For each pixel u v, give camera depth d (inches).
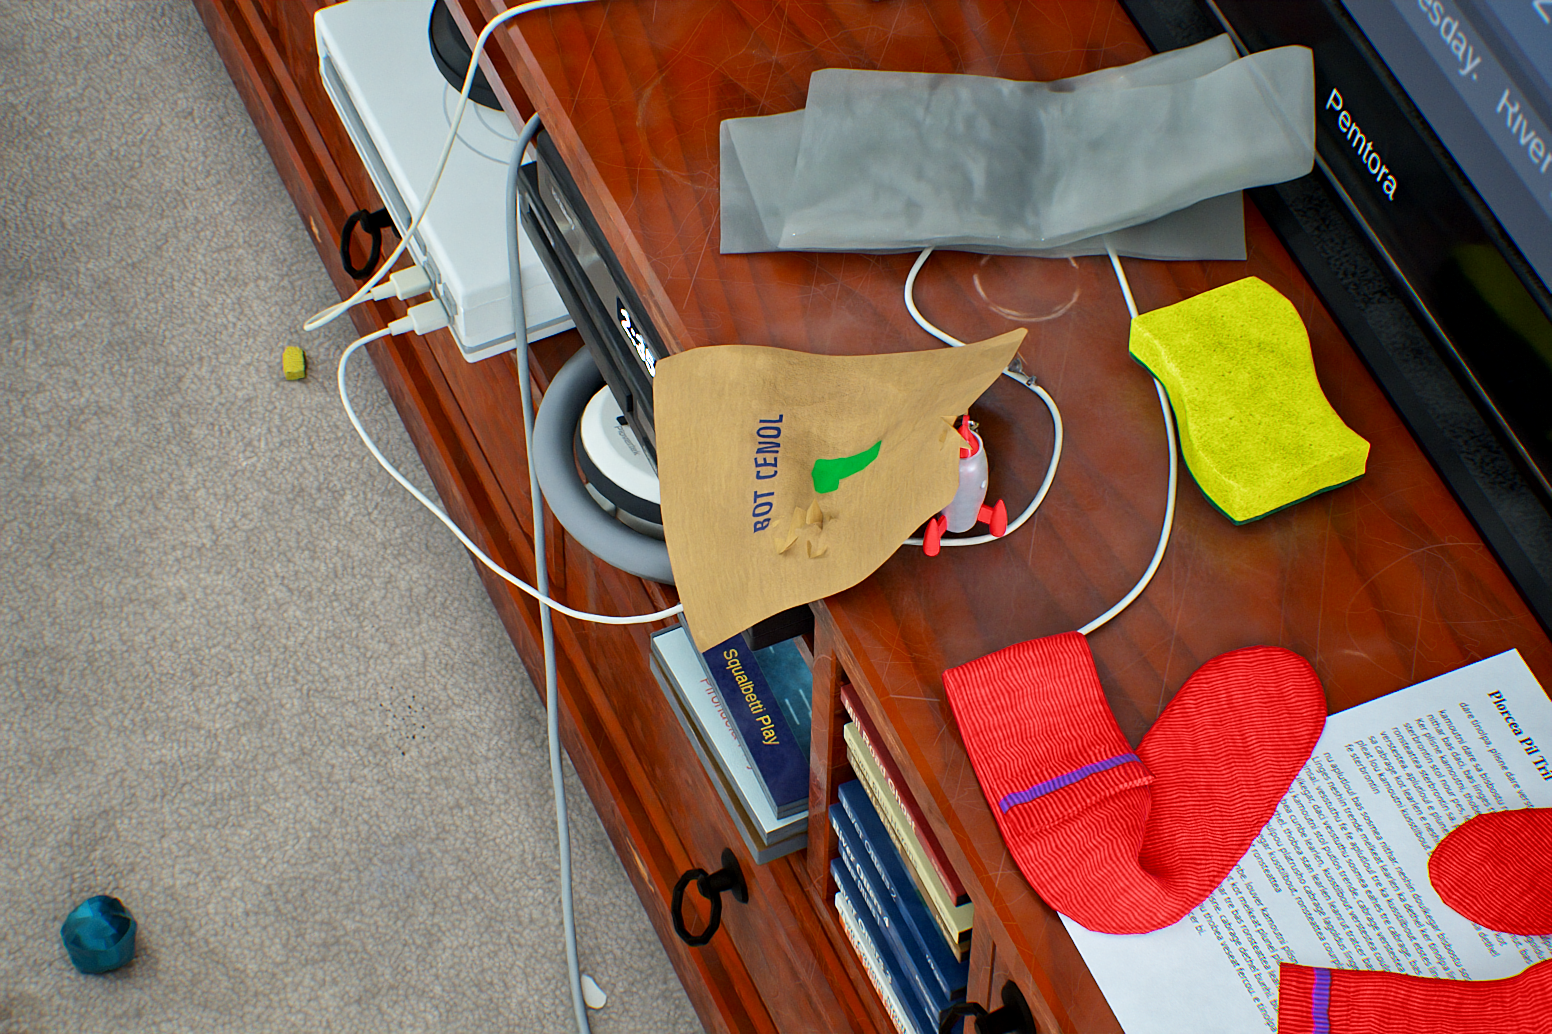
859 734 79.80
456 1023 95.82
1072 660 71.98
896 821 78.68
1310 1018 68.50
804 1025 88.44
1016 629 73.26
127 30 114.03
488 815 99.17
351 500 104.65
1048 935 69.58
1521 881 70.10
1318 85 77.75
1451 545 74.45
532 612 99.74
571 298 86.05
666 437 76.75
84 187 110.67
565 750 100.28
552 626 95.66
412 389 103.83
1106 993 68.89
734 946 93.41
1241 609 73.57
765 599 74.21
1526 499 74.44
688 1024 95.87
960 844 70.79
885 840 80.65
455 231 92.85
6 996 96.14
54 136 111.72
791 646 86.75
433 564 103.51
